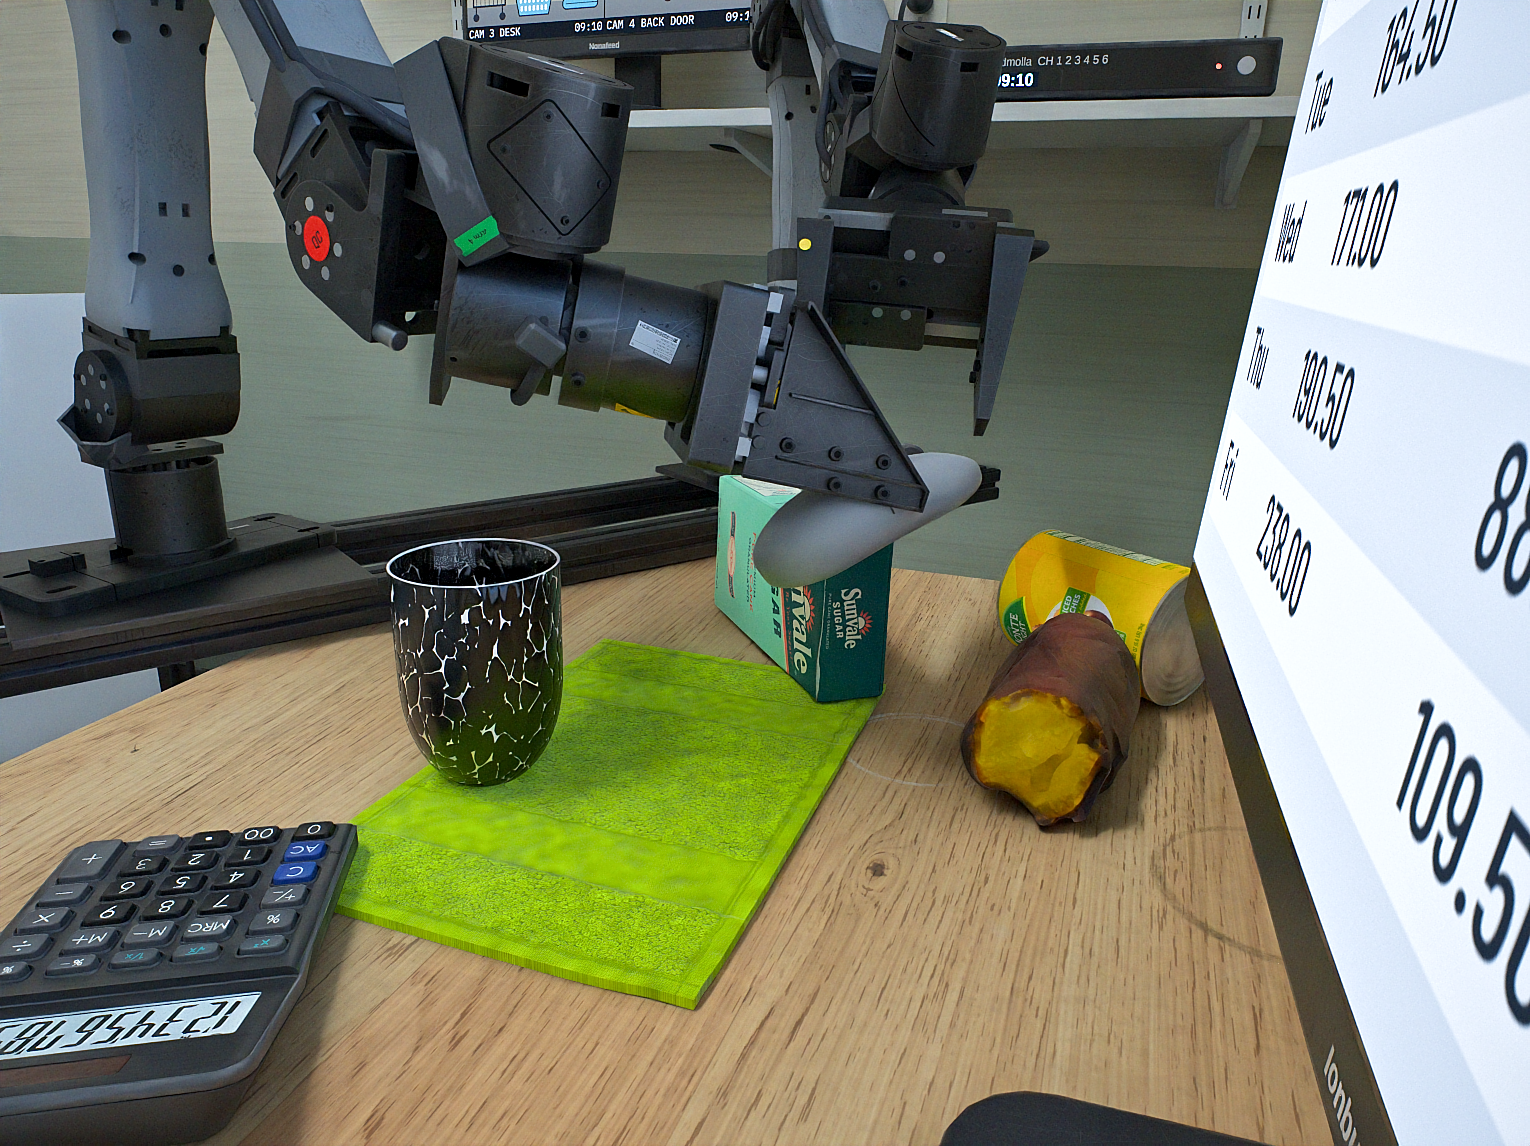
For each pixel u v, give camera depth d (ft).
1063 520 4.837
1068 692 1.472
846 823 1.470
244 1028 0.957
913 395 4.913
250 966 1.062
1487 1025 0.376
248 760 1.609
